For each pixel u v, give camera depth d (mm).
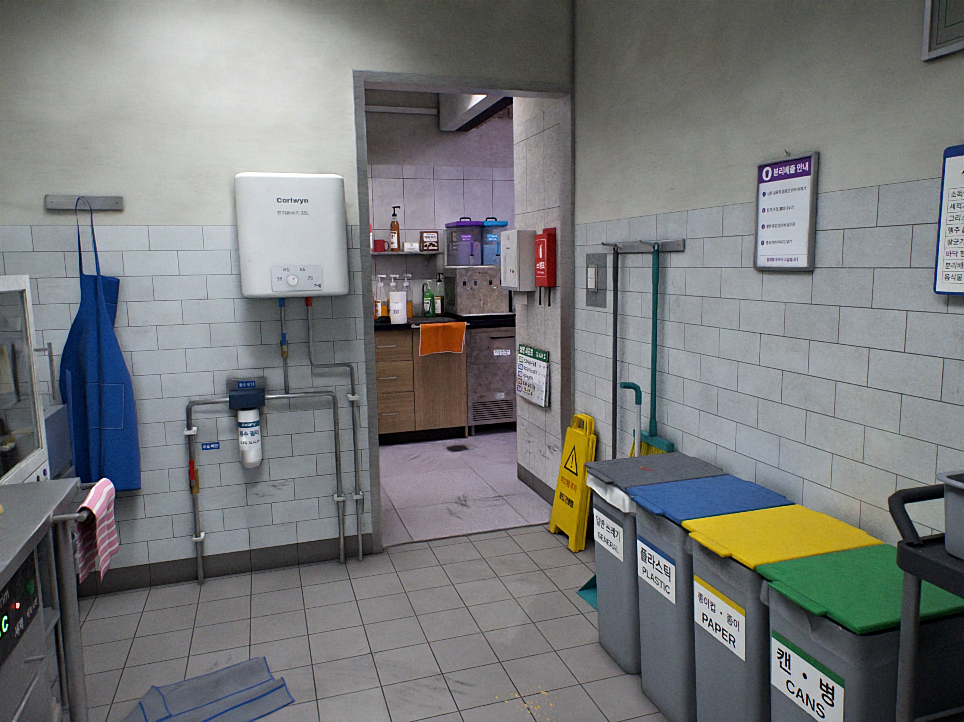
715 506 1952
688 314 2496
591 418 3267
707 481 2170
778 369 2079
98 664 2389
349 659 2381
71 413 2724
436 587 2890
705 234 2375
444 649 2430
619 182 2909
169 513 2943
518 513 3715
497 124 5742
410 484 4233
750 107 2129
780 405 2080
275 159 2898
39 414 2028
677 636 1951
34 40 2596
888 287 1703
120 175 2733
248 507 3040
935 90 1561
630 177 2823
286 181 2639
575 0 3197
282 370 3012
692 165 2423
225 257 2886
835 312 1862
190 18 2741
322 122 2937
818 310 1918
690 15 2388
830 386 1893
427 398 5149
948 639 1379
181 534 2969
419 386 5119
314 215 2685
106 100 2688
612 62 2908
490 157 5758
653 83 2626
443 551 3247
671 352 2614
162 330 2847
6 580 1163
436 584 2917
